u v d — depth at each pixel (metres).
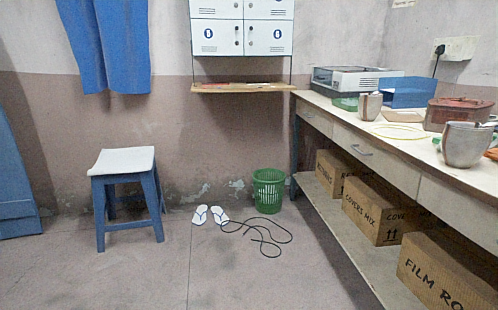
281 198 2.045
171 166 2.067
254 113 2.031
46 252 1.711
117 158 1.765
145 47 1.759
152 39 1.779
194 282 1.478
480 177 0.716
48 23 1.684
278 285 1.459
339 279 1.501
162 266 1.583
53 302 1.402
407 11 1.761
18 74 1.746
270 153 2.155
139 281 1.489
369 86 1.568
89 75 1.691
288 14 1.633
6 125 1.626
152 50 1.798
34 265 1.624
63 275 1.544
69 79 1.785
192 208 2.122
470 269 0.993
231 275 1.519
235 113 2.010
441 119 1.032
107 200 1.920
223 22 1.594
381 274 1.230
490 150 0.832
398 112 1.339
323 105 1.520
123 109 1.888
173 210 2.098
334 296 1.403
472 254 1.057
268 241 1.773
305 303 1.364
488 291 0.921
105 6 1.569
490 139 0.720
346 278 1.508
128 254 1.674
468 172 0.742
